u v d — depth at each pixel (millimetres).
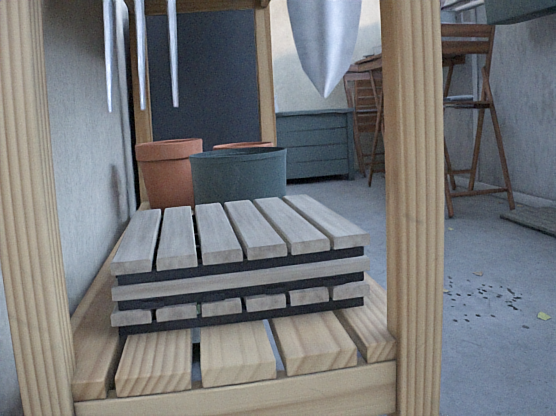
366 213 2506
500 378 924
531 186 2402
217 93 1562
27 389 414
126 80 1522
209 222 680
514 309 1227
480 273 1511
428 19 429
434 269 460
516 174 2526
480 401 859
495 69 2639
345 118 3589
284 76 3973
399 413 480
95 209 975
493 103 2417
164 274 533
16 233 396
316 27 403
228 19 1537
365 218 2397
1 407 456
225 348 490
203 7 1375
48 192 415
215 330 533
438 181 450
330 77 408
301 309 559
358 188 3274
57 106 738
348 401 477
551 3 1772
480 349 1047
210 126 1572
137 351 492
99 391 439
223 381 456
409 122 438
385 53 459
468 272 1537
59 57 759
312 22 401
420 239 454
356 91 3844
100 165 1052
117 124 1309
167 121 1548
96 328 552
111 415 441
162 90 1534
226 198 915
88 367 461
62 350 420
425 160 445
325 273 556
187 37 1525
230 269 546
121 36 1452
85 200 894
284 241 590
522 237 1865
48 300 408
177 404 450
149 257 528
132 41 1345
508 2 2041
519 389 878
